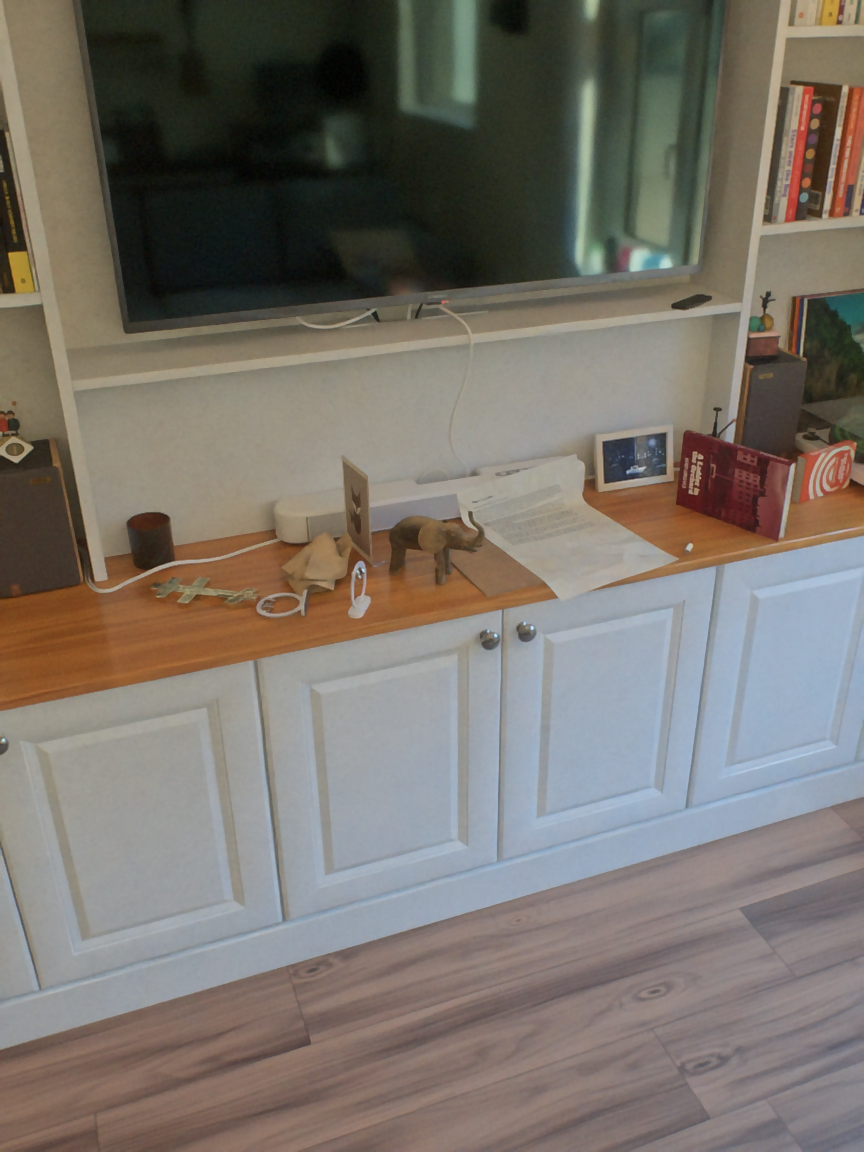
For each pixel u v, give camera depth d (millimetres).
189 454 1973
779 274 2368
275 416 1998
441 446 2151
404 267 1943
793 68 2157
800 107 2007
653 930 2158
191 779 1814
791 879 2278
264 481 2050
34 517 1816
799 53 2147
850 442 2202
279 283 1877
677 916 2190
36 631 1773
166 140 1710
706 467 2094
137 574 1944
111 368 1806
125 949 1931
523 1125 1790
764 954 2102
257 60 1704
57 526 1837
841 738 2383
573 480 2172
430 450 2146
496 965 2085
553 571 1926
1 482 1770
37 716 1657
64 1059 1912
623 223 2057
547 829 2180
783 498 1988
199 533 2051
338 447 2072
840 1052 1906
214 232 1800
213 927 1981
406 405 2083
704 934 2148
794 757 2357
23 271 1661
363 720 1887
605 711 2087
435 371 2072
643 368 2236
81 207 1812
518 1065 1891
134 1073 1885
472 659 1910
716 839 2384
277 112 1750
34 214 1618
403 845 2058
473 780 2045
